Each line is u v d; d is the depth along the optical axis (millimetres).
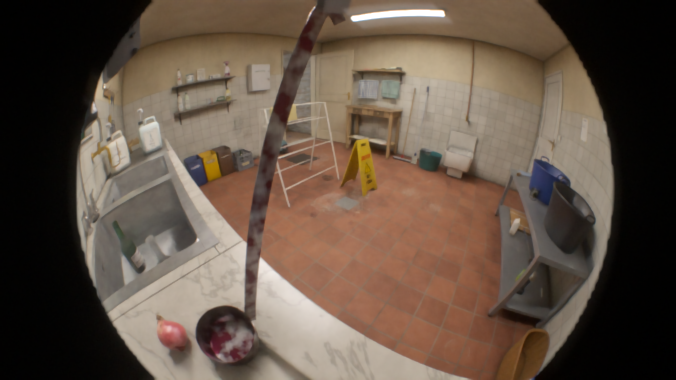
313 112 4348
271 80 3056
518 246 1217
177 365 102
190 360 123
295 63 119
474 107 2470
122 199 419
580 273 362
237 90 2623
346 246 1552
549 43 717
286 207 2013
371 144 3937
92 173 334
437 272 1287
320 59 3598
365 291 1177
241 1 1156
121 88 961
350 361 172
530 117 1908
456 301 1043
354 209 2019
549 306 614
